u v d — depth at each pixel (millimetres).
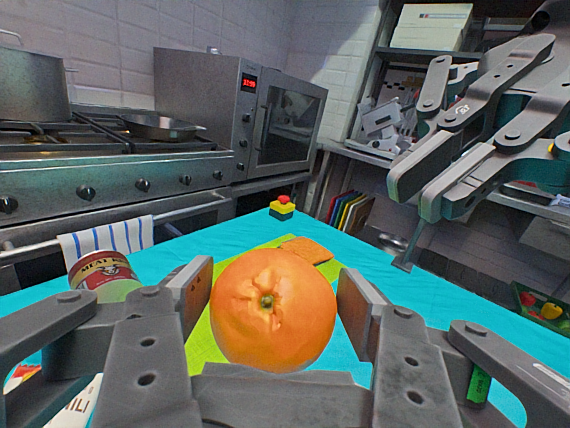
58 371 62
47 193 633
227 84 1035
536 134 102
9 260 614
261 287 95
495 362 58
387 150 1581
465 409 67
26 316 57
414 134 3007
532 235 1213
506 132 106
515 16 1522
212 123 1144
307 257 675
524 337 589
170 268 567
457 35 1515
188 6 1352
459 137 127
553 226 1138
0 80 713
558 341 599
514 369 55
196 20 1412
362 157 1611
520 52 125
